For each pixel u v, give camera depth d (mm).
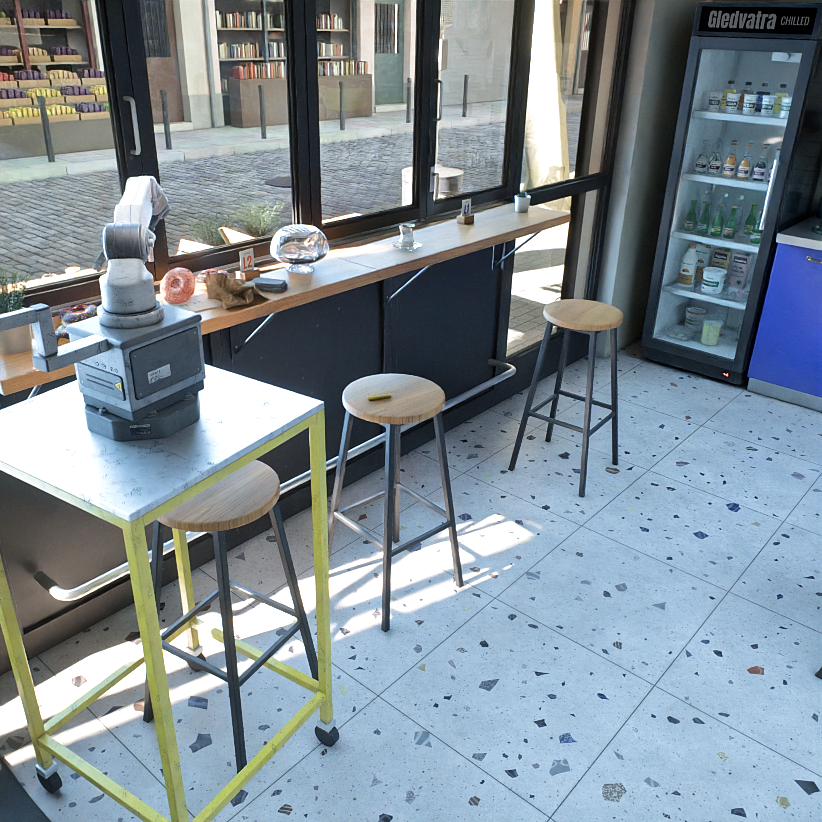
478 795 2057
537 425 3957
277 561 2918
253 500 1930
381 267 2665
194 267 2464
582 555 2998
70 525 2428
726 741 2233
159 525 1975
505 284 3862
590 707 2332
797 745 2227
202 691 2349
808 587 2860
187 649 2384
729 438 3883
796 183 4027
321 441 1763
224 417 1653
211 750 2162
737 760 2176
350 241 2965
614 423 3518
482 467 3571
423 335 3510
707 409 4172
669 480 3509
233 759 2138
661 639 2598
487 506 3284
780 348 4154
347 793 2053
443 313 3574
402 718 2277
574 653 2530
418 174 3144
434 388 2544
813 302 3974
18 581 2351
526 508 3278
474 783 2089
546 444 3781
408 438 3636
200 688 2360
